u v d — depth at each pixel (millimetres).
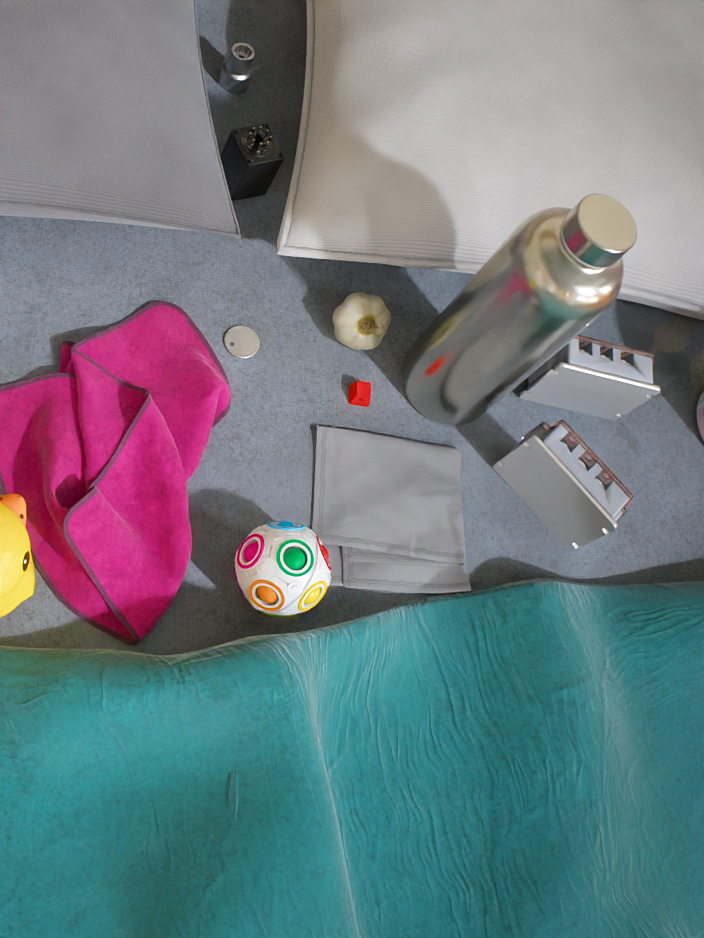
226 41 975
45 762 688
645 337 883
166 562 752
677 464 830
